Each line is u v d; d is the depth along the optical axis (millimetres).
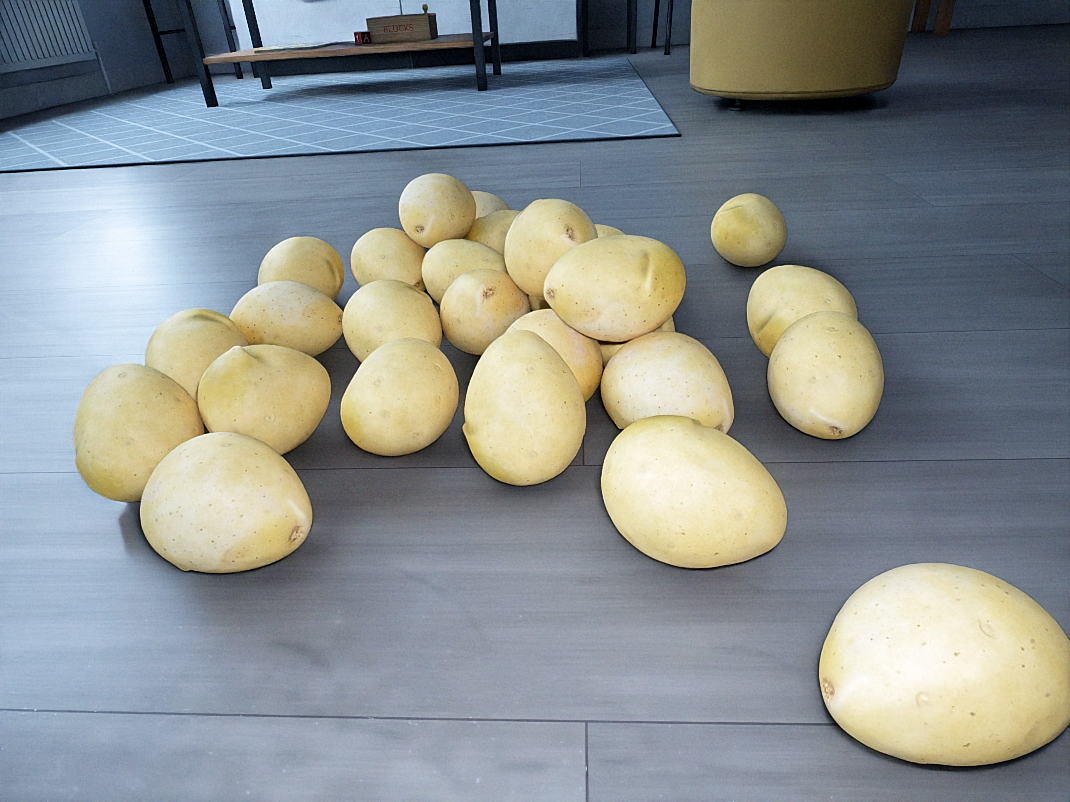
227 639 335
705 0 1472
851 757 266
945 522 375
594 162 1191
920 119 1357
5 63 2287
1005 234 761
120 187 1255
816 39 1366
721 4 1431
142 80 3124
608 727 283
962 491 396
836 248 753
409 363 421
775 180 1017
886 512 384
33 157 1573
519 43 2955
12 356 638
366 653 323
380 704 299
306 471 452
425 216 640
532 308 595
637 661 310
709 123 1449
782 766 265
